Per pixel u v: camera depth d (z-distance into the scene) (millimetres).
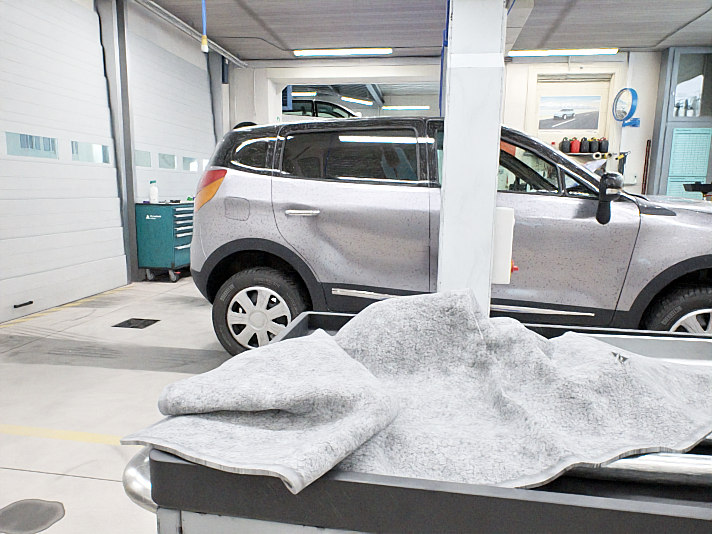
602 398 457
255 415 427
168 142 6809
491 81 1748
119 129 5548
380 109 14555
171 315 4489
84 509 1782
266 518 360
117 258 5622
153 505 446
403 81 8829
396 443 405
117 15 5558
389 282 2967
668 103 7663
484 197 1813
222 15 6541
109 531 1671
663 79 7708
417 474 381
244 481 357
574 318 2834
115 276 5600
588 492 380
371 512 346
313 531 359
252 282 3072
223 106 8735
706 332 2709
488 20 1806
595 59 7912
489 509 332
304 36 7376
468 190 1818
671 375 525
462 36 1828
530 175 4221
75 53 5071
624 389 462
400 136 3975
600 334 686
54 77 4777
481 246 1842
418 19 6556
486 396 478
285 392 418
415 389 504
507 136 2877
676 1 5788
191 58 7541
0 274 4132
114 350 3507
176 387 444
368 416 386
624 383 465
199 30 7185
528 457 380
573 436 433
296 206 2964
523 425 409
